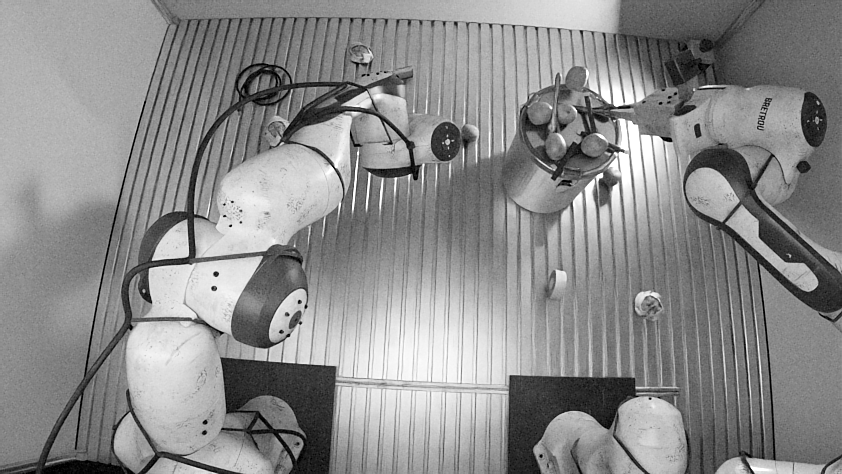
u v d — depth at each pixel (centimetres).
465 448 95.0
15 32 72.5
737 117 56.4
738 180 51.7
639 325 102.4
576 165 86.0
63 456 87.1
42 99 81.8
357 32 124.2
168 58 123.3
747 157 53.6
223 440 60.6
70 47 87.9
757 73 107.6
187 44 123.4
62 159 89.3
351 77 120.0
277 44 123.3
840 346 79.3
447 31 124.4
